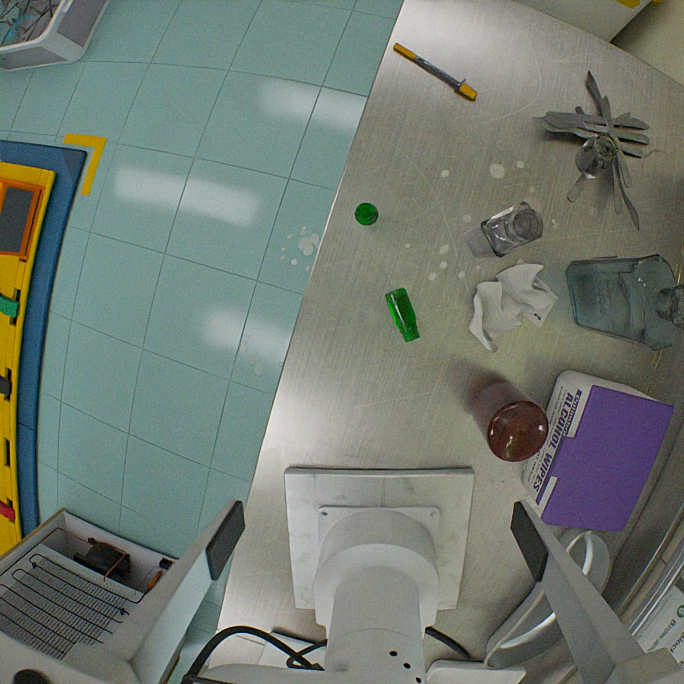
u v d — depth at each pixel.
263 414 1.293
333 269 0.455
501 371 0.456
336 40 1.150
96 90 1.208
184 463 1.332
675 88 0.398
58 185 1.224
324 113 1.182
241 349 1.275
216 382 1.292
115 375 1.314
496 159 0.431
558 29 0.403
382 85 0.429
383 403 0.468
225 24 1.160
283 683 0.232
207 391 1.297
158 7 1.159
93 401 1.331
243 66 1.176
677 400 0.446
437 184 0.438
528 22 0.406
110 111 1.215
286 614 0.511
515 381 0.456
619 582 0.439
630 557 0.444
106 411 1.332
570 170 0.426
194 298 1.267
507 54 0.414
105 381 1.319
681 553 0.315
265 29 1.156
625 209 0.426
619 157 0.399
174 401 1.309
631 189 0.422
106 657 0.058
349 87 1.168
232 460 1.318
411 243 0.447
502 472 0.469
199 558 0.104
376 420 0.471
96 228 1.263
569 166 0.425
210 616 1.412
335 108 1.178
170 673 1.258
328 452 0.478
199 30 1.166
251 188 1.220
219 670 0.242
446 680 0.511
